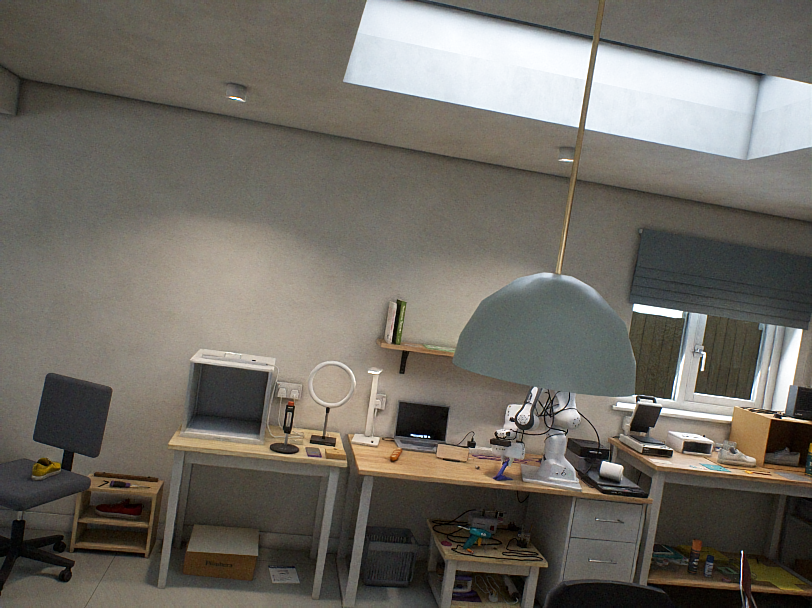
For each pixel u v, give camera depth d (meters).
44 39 2.855
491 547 3.775
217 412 3.972
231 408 3.983
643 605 2.260
